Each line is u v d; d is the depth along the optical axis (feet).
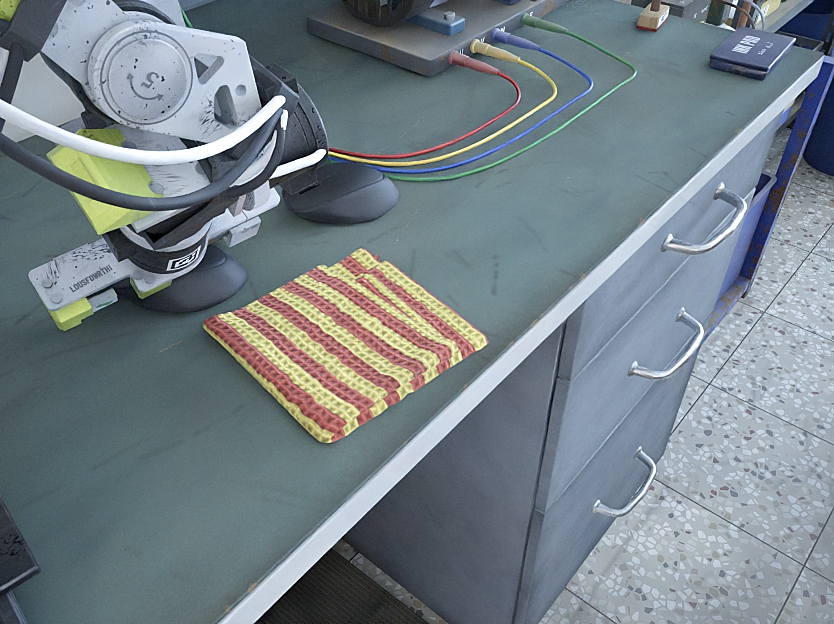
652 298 2.857
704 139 2.480
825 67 4.887
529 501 3.021
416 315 1.816
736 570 4.382
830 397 5.348
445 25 2.865
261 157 1.302
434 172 2.340
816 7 8.522
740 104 2.655
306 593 4.260
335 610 4.187
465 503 3.357
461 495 3.344
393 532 4.003
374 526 4.122
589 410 2.855
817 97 5.005
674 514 4.650
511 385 2.713
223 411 1.632
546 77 2.752
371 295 1.856
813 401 5.321
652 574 4.360
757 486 4.802
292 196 2.132
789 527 4.589
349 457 1.542
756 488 4.791
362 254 2.001
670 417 4.264
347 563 4.387
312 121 1.454
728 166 2.870
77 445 1.567
